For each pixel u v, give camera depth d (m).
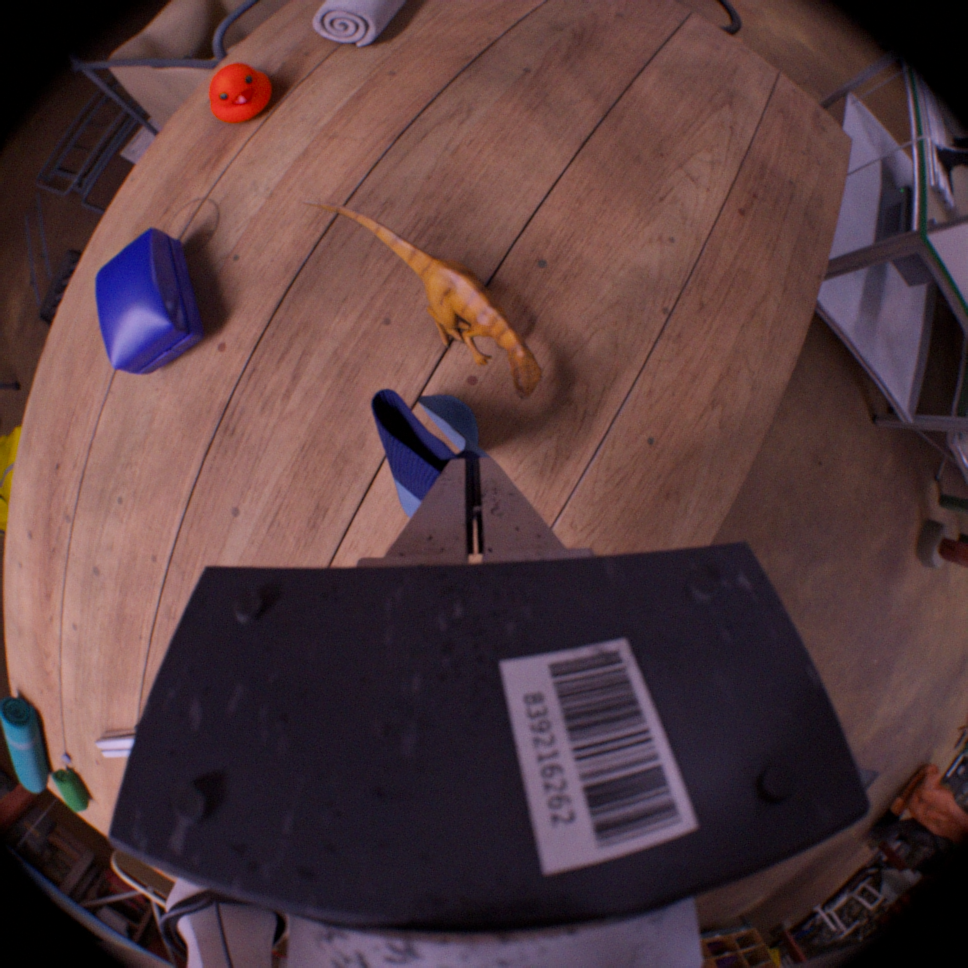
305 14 0.295
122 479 0.375
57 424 0.356
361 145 0.344
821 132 0.360
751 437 0.415
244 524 0.392
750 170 0.370
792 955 1.642
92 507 0.375
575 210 0.370
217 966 0.135
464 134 0.350
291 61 0.313
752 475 1.289
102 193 0.963
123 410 0.364
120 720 0.416
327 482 0.393
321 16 0.254
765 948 1.436
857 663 1.483
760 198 0.376
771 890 1.861
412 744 0.052
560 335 0.388
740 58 0.337
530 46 0.331
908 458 1.348
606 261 0.380
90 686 0.406
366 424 0.388
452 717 0.055
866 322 1.007
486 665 0.062
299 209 0.351
